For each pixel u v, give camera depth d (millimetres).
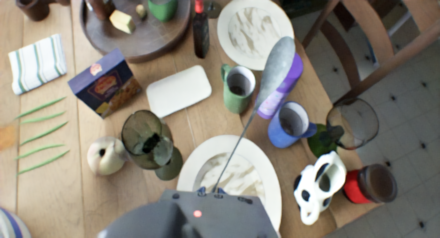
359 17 736
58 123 536
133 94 572
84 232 455
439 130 1447
